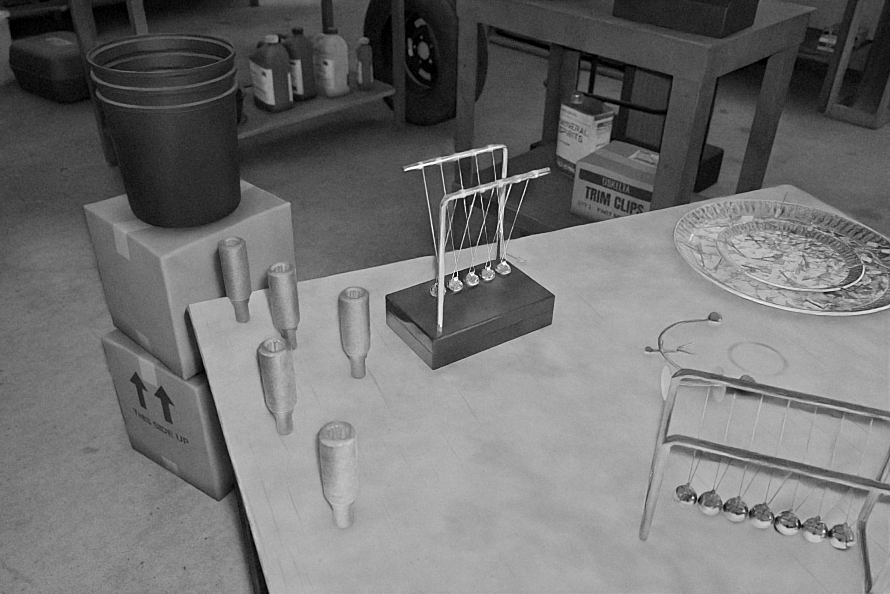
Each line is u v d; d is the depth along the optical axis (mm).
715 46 1799
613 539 713
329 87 3419
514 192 2560
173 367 1613
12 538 1680
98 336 2288
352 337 855
